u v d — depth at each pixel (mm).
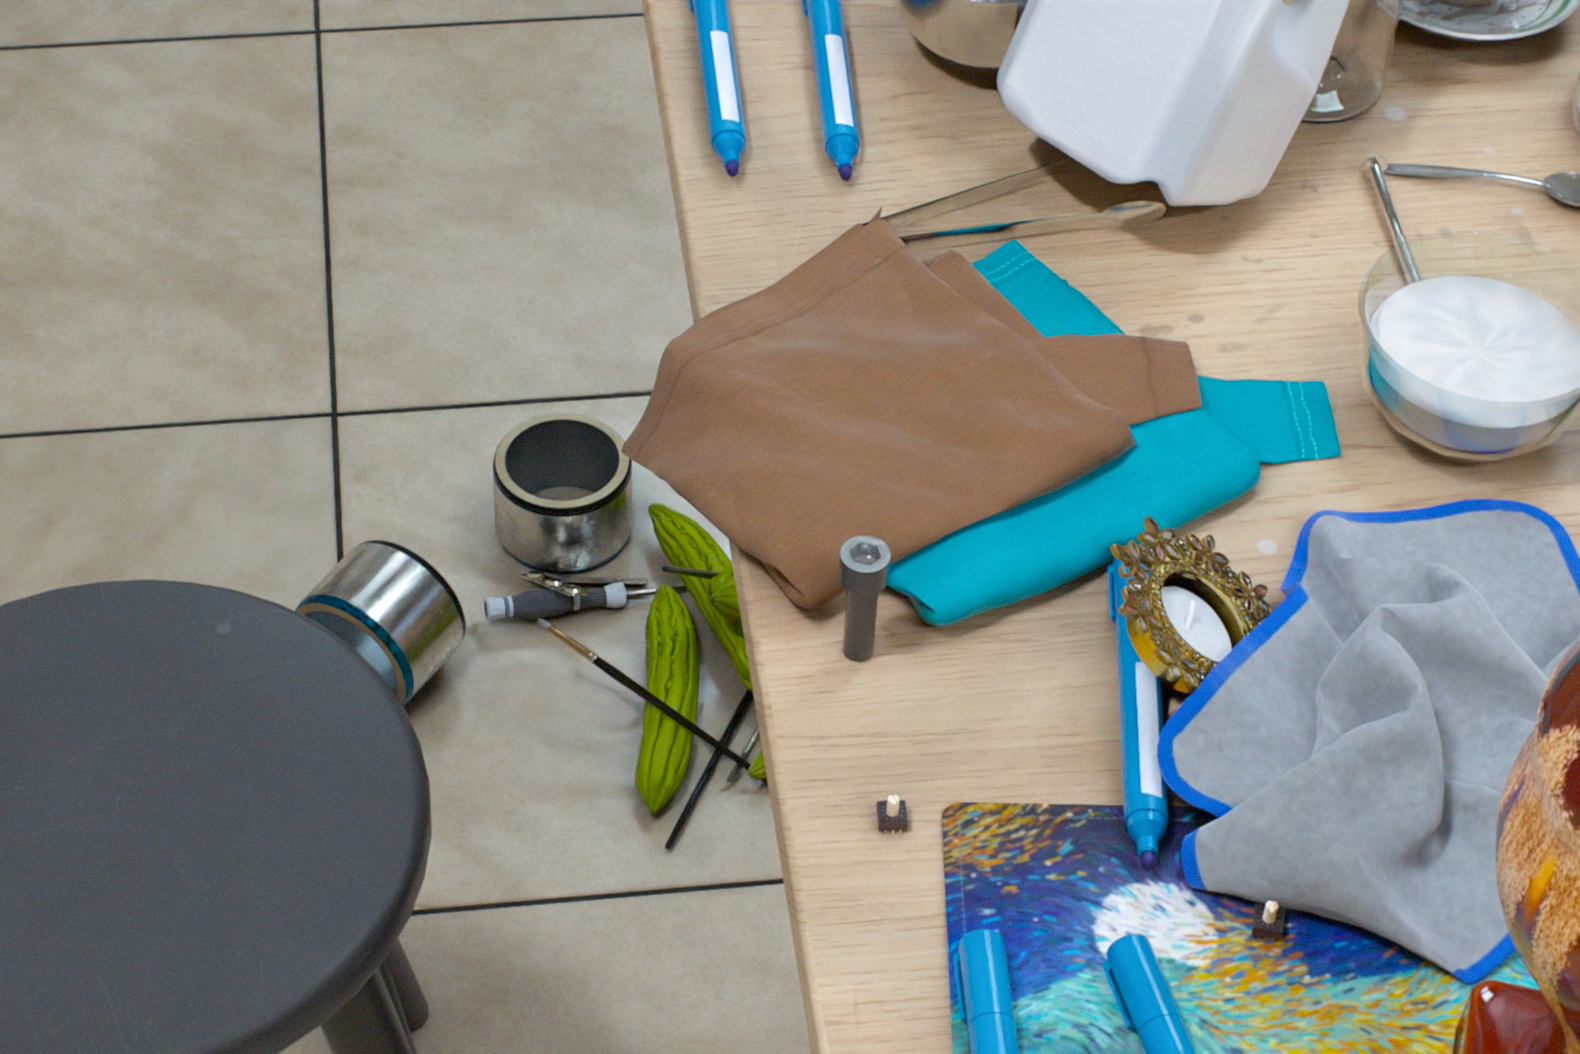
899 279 1251
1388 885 1040
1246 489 1181
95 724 1444
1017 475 1158
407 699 2000
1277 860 1037
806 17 1387
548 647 2077
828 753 1095
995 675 1123
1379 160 1317
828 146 1310
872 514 1138
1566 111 1360
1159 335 1251
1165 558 1116
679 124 1332
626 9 2561
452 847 1959
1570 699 829
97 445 2193
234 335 2275
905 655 1128
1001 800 1083
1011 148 1329
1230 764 1072
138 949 1356
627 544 2145
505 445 2112
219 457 2189
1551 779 831
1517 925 866
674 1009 1880
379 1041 1426
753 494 1156
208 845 1398
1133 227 1296
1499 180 1326
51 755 1430
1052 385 1194
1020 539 1145
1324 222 1303
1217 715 1079
